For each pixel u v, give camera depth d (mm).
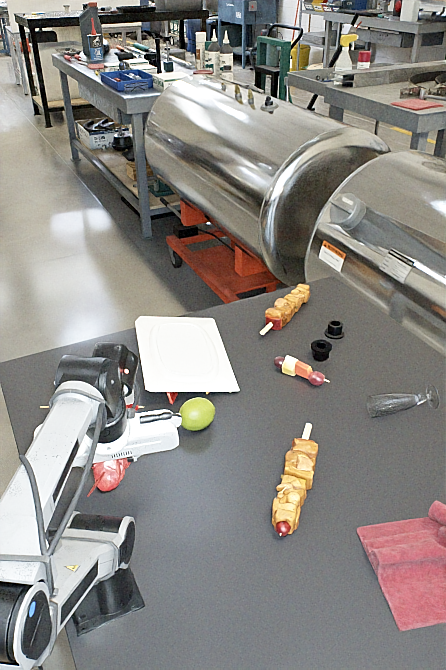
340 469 989
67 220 3855
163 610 780
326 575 821
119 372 700
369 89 2902
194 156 2562
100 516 733
